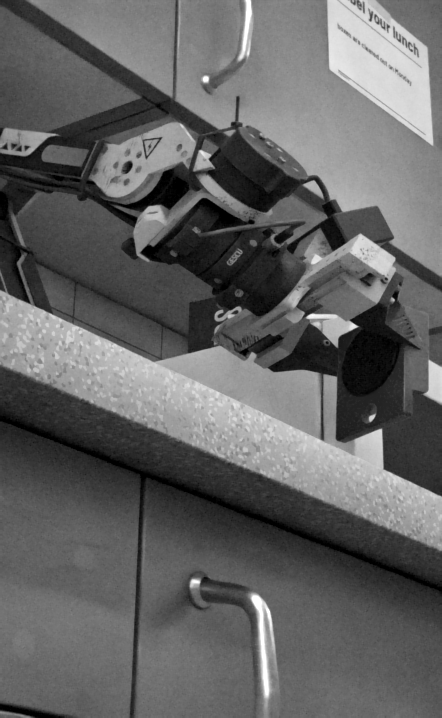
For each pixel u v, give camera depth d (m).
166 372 0.785
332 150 1.627
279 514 0.892
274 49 1.586
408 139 1.777
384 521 0.915
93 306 1.784
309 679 0.884
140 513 0.810
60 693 0.724
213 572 0.840
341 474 0.891
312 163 1.585
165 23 1.436
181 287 1.782
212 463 0.809
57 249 1.697
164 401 0.777
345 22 1.727
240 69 1.454
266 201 1.137
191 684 0.801
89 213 1.618
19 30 1.317
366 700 0.924
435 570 0.999
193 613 0.817
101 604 0.763
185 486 0.846
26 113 1.439
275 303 1.163
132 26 1.392
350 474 0.899
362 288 1.127
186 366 1.418
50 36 1.327
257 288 1.158
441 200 1.803
